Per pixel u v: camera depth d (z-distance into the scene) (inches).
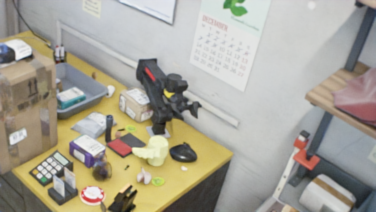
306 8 51.78
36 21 99.16
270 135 66.25
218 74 67.91
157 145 66.49
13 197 74.17
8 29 111.09
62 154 64.33
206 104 72.25
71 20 89.07
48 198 59.71
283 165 67.07
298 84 58.31
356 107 39.30
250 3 57.34
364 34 45.35
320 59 53.94
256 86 63.82
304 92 58.20
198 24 65.84
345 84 46.01
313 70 55.51
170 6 67.86
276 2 54.49
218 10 61.83
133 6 73.60
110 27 81.26
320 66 54.44
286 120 62.72
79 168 65.19
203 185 70.09
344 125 55.84
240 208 78.94
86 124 71.52
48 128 64.22
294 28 54.52
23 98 56.58
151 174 66.07
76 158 66.26
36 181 61.96
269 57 59.68
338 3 48.25
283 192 59.52
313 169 61.38
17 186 69.84
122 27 78.86
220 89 69.27
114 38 81.97
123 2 74.86
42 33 99.67
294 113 61.09
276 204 55.20
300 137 47.74
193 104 61.96
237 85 66.21
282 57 58.11
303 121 60.57
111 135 70.10
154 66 71.22
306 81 57.13
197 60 69.65
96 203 59.68
